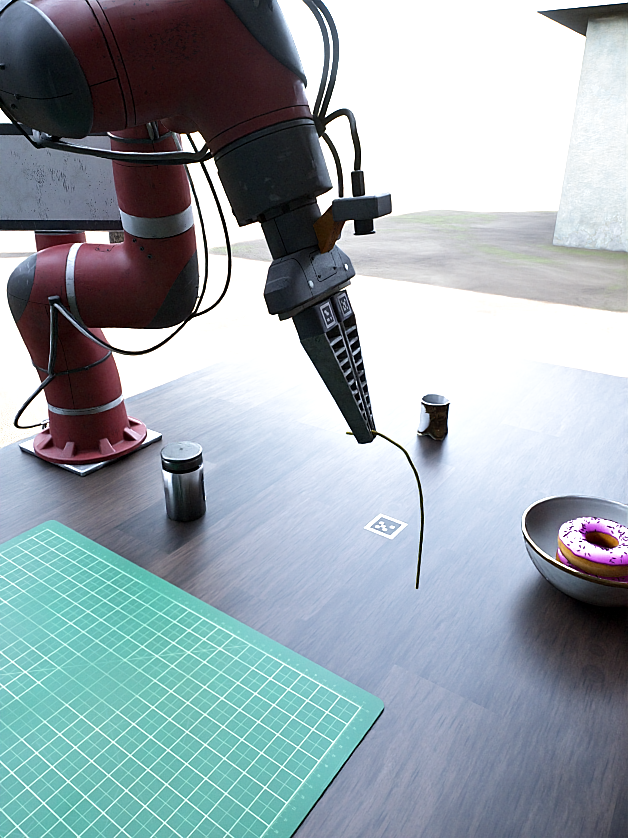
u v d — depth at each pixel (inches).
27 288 37.76
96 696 26.22
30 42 15.23
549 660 28.40
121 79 16.08
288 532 37.45
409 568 34.41
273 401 56.11
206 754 23.80
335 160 21.04
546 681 27.29
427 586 33.03
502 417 53.31
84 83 15.64
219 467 44.77
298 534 37.27
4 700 26.00
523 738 24.68
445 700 26.32
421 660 28.33
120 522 38.27
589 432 50.71
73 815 21.62
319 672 27.51
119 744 24.16
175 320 39.72
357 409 20.58
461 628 30.21
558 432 50.66
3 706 25.72
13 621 30.23
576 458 46.53
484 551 35.89
